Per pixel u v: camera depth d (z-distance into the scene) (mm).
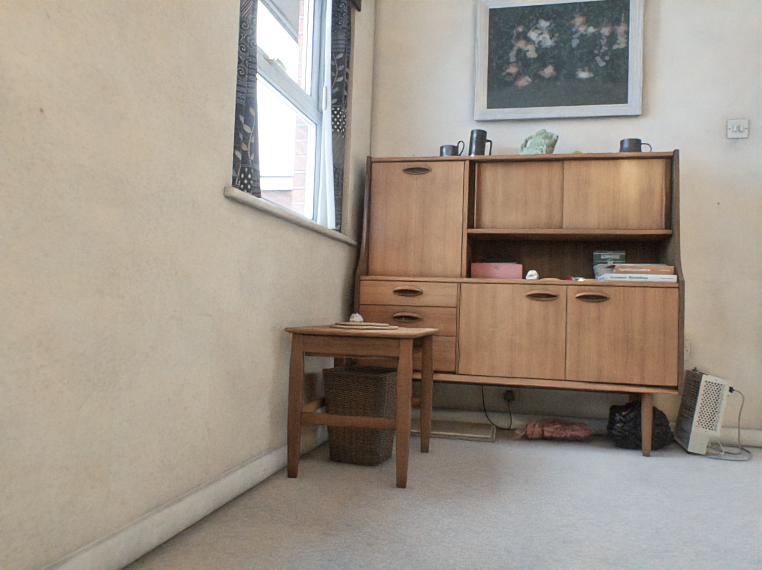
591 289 2633
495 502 1889
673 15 3037
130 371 1362
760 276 2895
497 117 3156
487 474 2213
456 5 3276
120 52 1305
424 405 2525
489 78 3197
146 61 1393
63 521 1174
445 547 1515
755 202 2915
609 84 3068
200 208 1635
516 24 3172
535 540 1583
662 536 1643
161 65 1450
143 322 1404
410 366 2020
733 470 2394
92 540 1254
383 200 2991
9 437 1047
